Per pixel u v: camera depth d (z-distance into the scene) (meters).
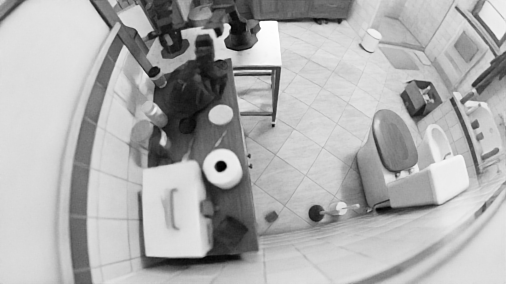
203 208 0.483
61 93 0.301
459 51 0.864
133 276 0.419
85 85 0.370
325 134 1.470
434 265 0.146
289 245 0.744
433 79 1.467
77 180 0.342
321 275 0.321
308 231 1.072
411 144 0.888
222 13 0.527
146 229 0.472
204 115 0.718
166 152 0.679
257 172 1.458
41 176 0.242
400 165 0.867
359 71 1.624
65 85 0.311
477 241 0.111
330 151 1.422
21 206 0.179
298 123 1.534
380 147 0.928
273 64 0.869
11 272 0.109
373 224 0.703
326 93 1.588
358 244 0.470
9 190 0.156
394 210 0.887
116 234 0.445
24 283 0.127
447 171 0.487
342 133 1.451
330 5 1.573
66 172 0.301
